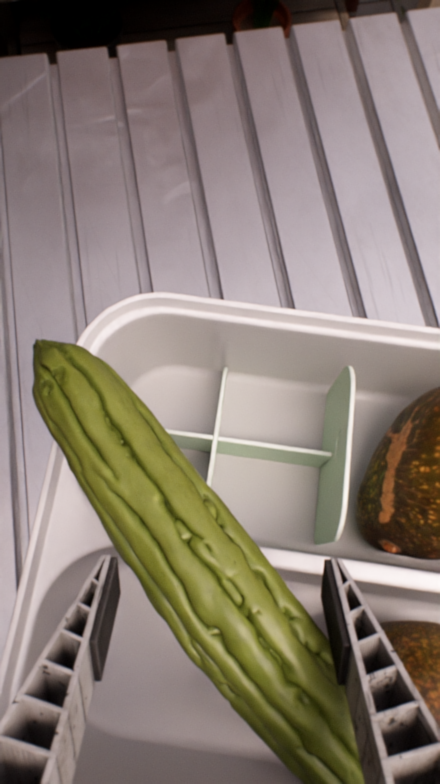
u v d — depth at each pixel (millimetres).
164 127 482
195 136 479
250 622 161
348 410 256
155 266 444
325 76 499
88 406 182
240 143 478
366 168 472
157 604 170
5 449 400
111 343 269
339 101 492
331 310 435
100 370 192
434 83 498
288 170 471
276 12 1192
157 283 439
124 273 441
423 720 130
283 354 290
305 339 272
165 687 276
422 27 516
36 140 476
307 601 288
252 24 1183
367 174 471
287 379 319
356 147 478
